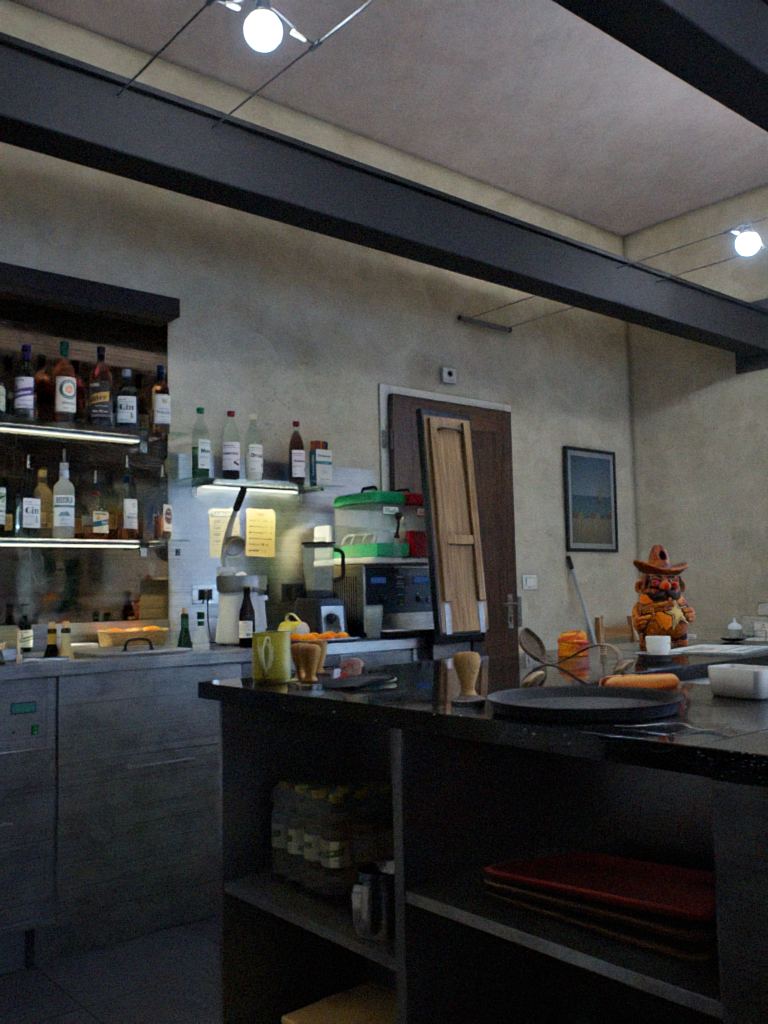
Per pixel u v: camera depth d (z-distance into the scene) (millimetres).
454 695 1660
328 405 4434
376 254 4713
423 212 3500
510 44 3943
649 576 2878
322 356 4434
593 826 1717
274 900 1861
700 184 5370
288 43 3901
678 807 1583
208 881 3130
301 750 2144
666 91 4347
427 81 4217
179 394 3921
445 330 4993
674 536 5764
